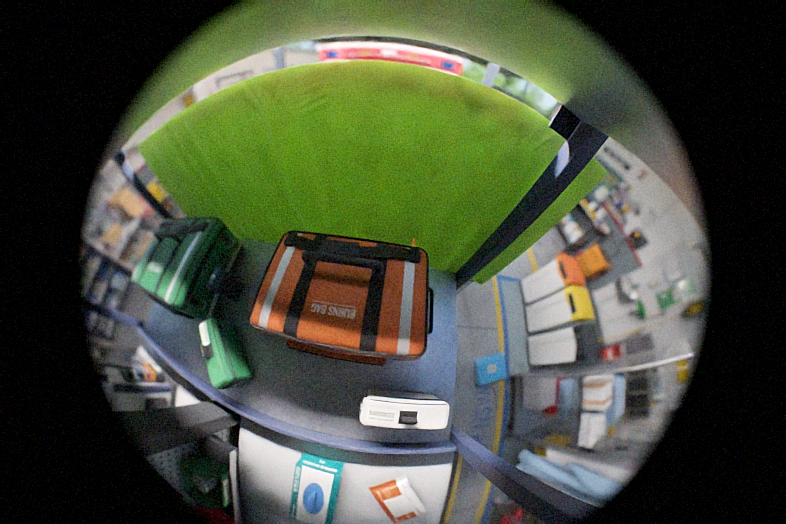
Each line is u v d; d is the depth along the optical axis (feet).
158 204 0.958
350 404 1.186
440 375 1.406
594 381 1.538
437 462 1.023
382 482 0.870
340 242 1.165
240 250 1.600
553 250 7.451
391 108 0.714
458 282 1.931
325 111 0.740
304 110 0.706
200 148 0.749
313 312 0.950
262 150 0.937
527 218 0.931
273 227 1.905
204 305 1.067
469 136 0.789
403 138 0.887
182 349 0.961
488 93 0.529
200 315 1.032
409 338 0.959
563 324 3.571
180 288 0.799
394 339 0.946
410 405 0.950
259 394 1.049
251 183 1.247
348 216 1.641
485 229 1.480
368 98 0.661
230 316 1.319
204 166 0.948
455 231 1.578
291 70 0.459
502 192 1.095
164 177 0.867
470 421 3.404
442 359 1.483
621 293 3.947
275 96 0.583
